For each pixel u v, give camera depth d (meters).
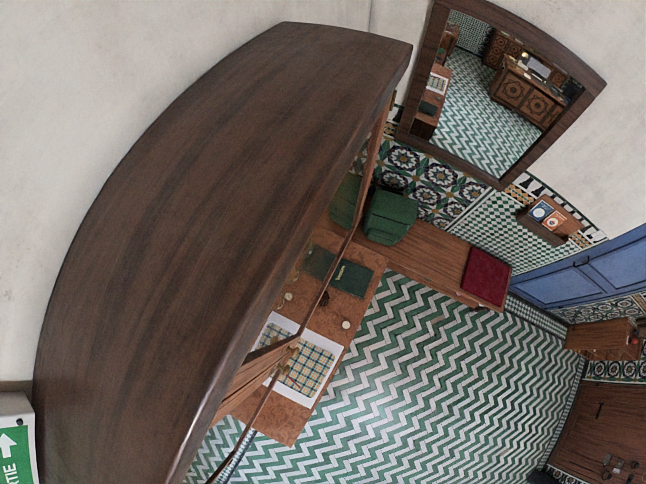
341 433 1.614
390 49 0.259
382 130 0.443
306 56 0.251
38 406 0.106
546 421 1.410
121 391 0.131
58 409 0.112
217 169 0.193
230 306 0.156
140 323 0.151
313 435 1.613
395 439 1.570
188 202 0.183
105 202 0.190
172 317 0.153
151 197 0.187
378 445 1.559
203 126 0.213
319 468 1.496
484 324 1.859
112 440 0.112
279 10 0.290
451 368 1.754
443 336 1.852
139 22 0.127
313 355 1.048
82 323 0.148
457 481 1.330
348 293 1.131
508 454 1.355
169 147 0.206
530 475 1.154
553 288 1.455
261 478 1.449
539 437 1.353
